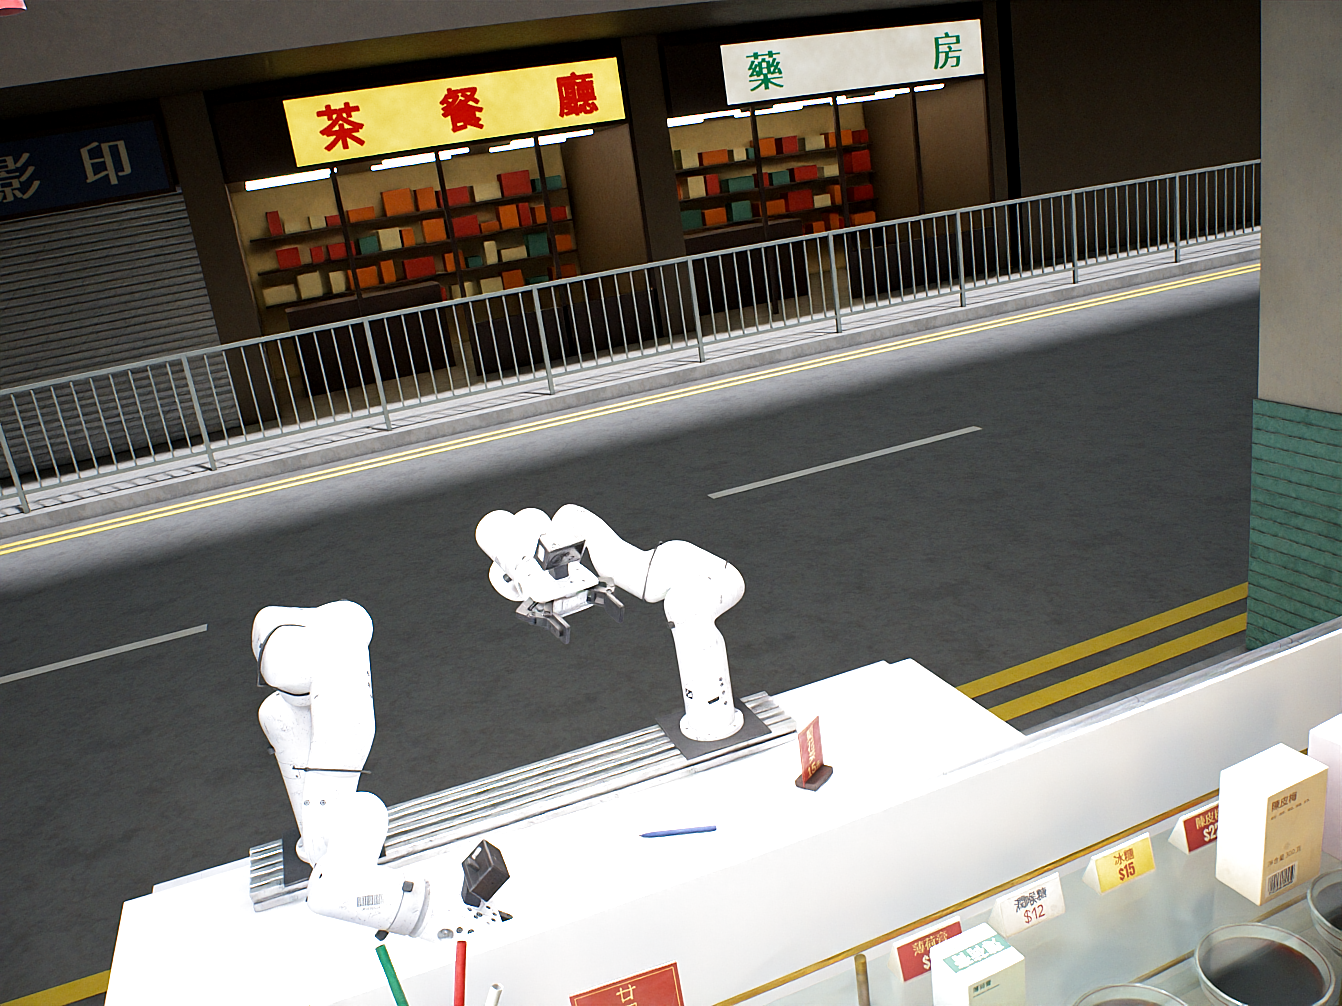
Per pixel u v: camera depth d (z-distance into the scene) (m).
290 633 1.456
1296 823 0.817
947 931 0.824
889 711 2.156
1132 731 0.992
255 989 1.625
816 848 0.895
